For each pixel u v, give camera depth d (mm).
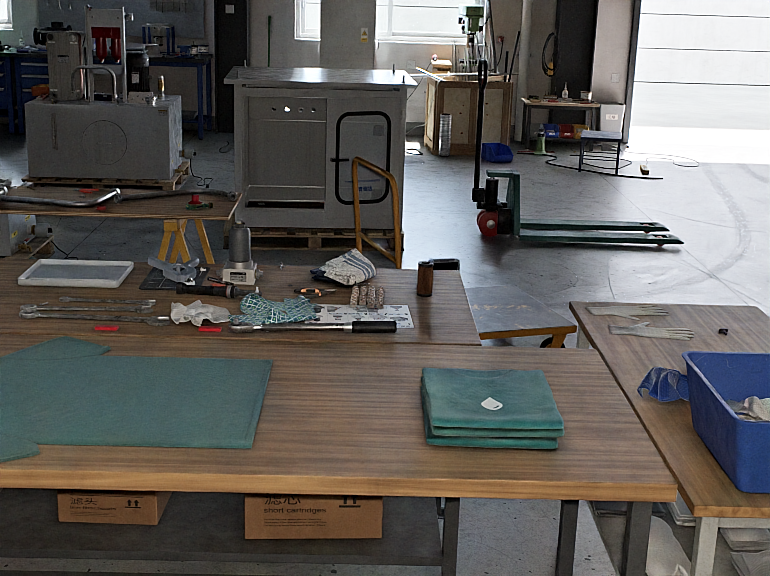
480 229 7841
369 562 3149
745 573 2927
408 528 3303
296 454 2218
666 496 2149
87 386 2526
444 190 9483
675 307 3478
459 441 2263
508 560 3515
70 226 7756
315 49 12291
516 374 2544
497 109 11284
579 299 6395
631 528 2223
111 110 8746
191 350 2798
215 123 12203
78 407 2405
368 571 3424
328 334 2954
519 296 5697
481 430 2263
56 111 8722
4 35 12203
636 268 7123
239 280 3390
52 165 8836
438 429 2261
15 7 12123
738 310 3468
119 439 2249
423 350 2853
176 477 2124
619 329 3234
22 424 2308
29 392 2480
